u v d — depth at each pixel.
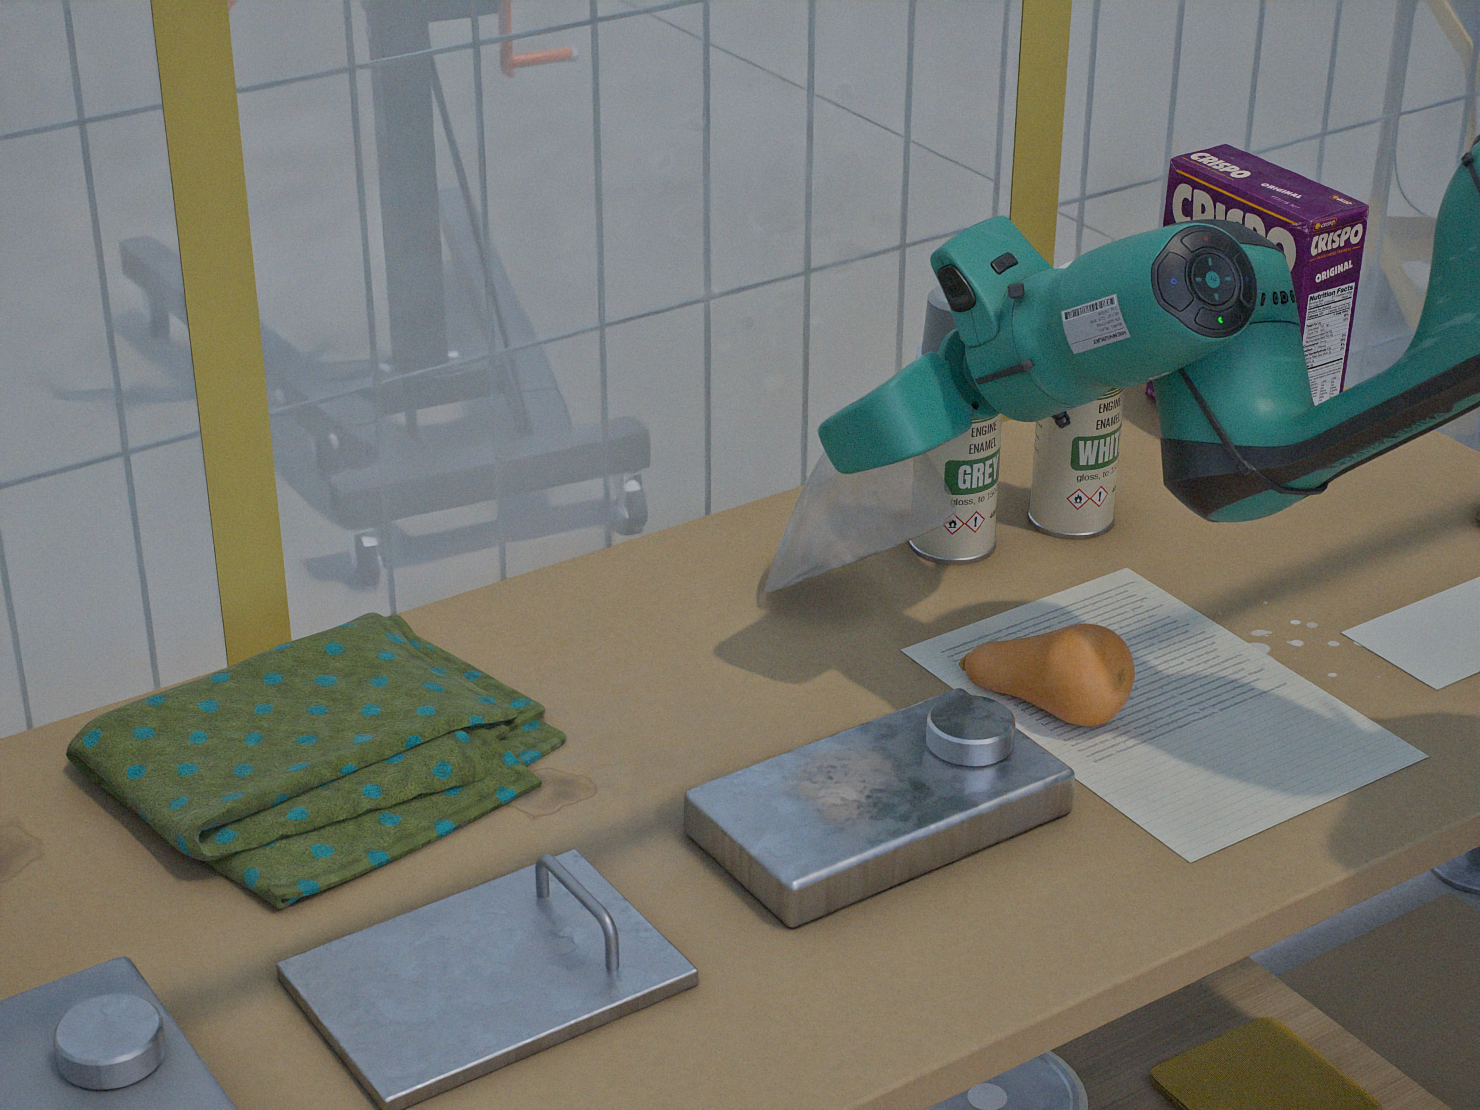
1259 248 1.553
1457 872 2.840
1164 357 1.485
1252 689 1.706
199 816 1.509
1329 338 1.953
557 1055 1.381
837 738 1.592
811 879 1.467
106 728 1.597
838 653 1.747
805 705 1.690
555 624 1.781
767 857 1.483
